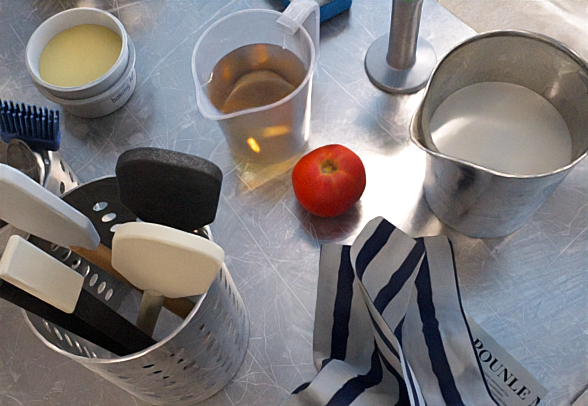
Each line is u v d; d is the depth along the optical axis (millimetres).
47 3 745
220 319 463
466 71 554
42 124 461
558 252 594
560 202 614
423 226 612
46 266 354
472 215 557
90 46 665
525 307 576
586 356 557
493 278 588
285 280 598
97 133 673
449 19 705
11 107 456
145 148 345
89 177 653
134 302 596
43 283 352
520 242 600
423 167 636
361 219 618
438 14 708
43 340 403
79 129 676
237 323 518
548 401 544
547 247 597
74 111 669
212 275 359
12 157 502
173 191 371
